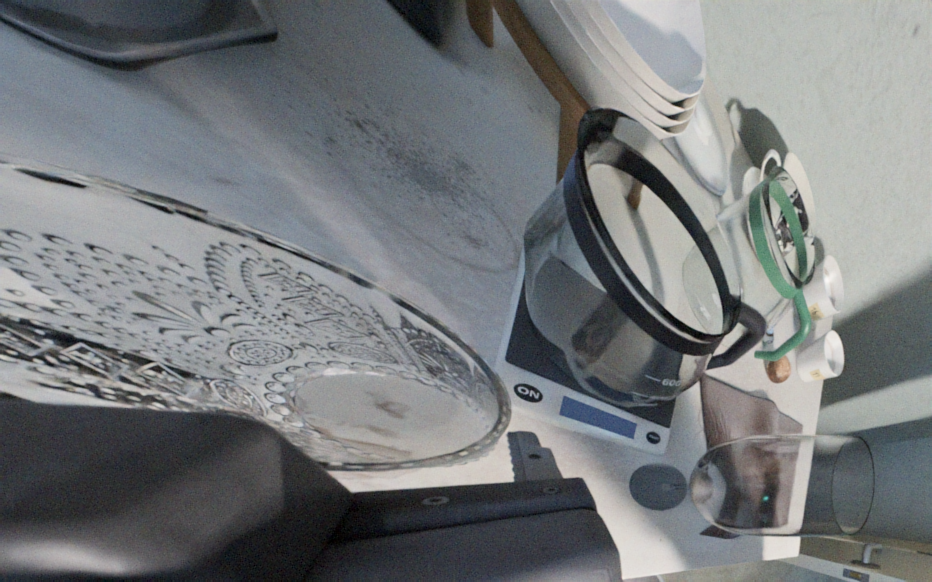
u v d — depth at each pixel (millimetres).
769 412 367
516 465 96
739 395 339
